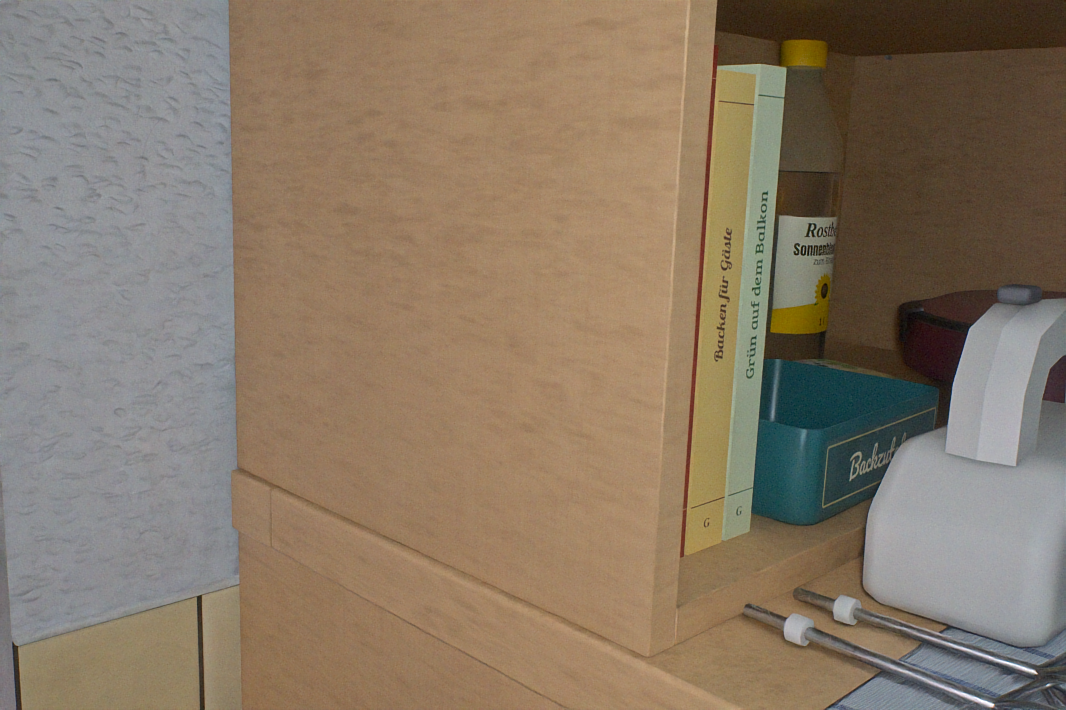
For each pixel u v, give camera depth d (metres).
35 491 0.607
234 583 0.702
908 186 1.087
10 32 0.559
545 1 0.442
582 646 0.461
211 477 0.686
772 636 0.467
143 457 0.650
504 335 0.483
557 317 0.457
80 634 0.633
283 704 0.673
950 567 0.462
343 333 0.578
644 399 0.427
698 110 0.404
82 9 0.582
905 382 0.675
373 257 0.550
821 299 0.867
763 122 0.496
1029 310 0.482
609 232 0.430
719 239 0.486
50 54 0.574
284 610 0.659
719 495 0.522
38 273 0.589
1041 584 0.437
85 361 0.615
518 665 0.494
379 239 0.545
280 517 0.640
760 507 0.564
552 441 0.468
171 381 0.655
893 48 1.025
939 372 0.813
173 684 0.683
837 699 0.414
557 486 0.469
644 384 0.426
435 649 0.548
